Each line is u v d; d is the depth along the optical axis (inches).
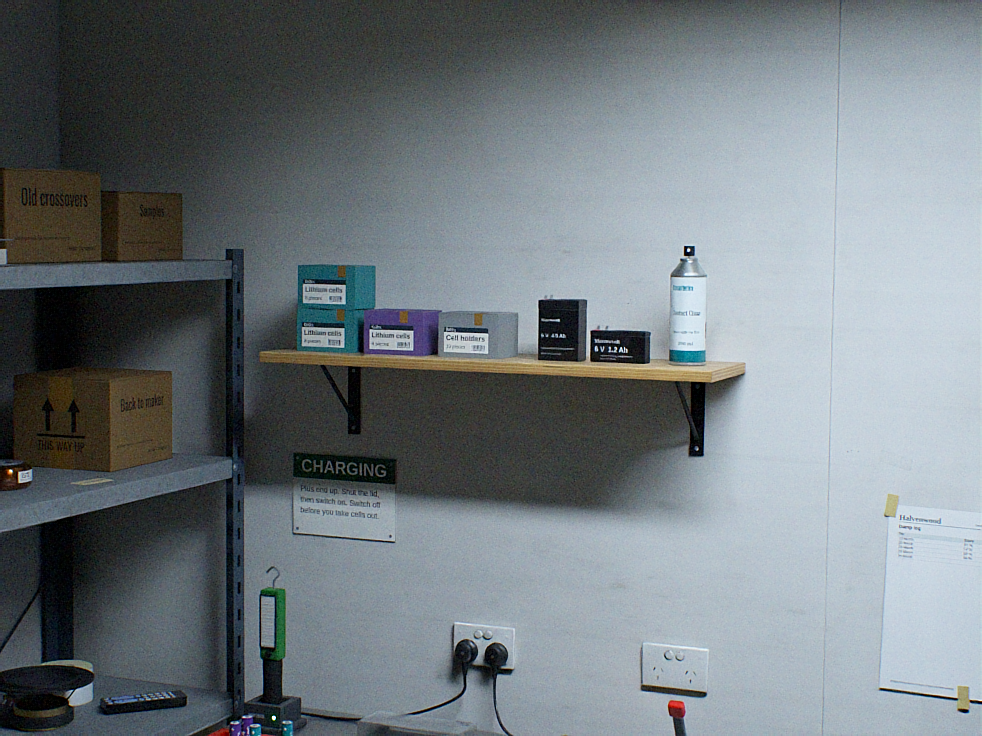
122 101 131.18
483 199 120.23
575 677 120.02
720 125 113.34
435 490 123.21
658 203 115.34
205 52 128.07
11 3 127.88
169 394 125.41
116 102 131.40
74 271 108.24
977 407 108.21
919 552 110.14
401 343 116.87
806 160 111.31
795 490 113.07
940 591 109.80
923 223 108.72
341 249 124.81
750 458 114.10
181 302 130.38
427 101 121.37
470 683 123.19
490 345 114.27
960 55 107.14
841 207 110.64
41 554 133.69
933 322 108.90
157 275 116.48
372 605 125.82
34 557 132.92
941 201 108.20
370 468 124.96
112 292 132.73
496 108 119.38
